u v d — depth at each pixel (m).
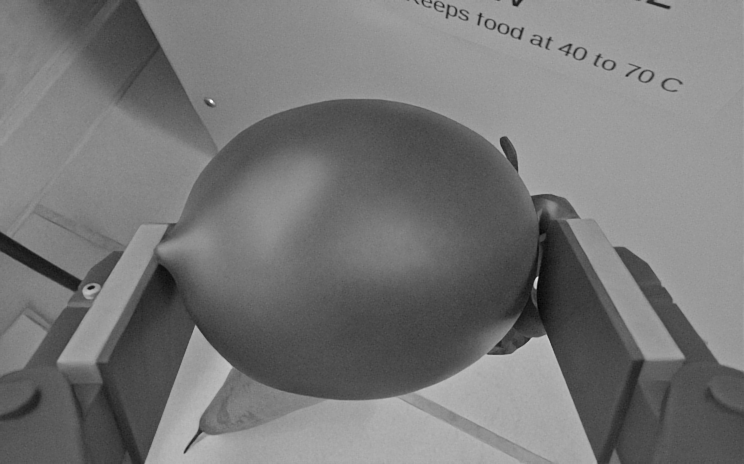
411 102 0.189
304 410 0.284
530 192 0.203
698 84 0.130
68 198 0.334
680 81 0.132
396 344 0.085
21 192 0.322
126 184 0.336
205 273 0.083
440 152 0.089
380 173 0.082
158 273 0.094
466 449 0.274
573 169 0.180
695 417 0.066
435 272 0.083
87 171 0.340
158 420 0.093
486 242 0.088
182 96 0.358
